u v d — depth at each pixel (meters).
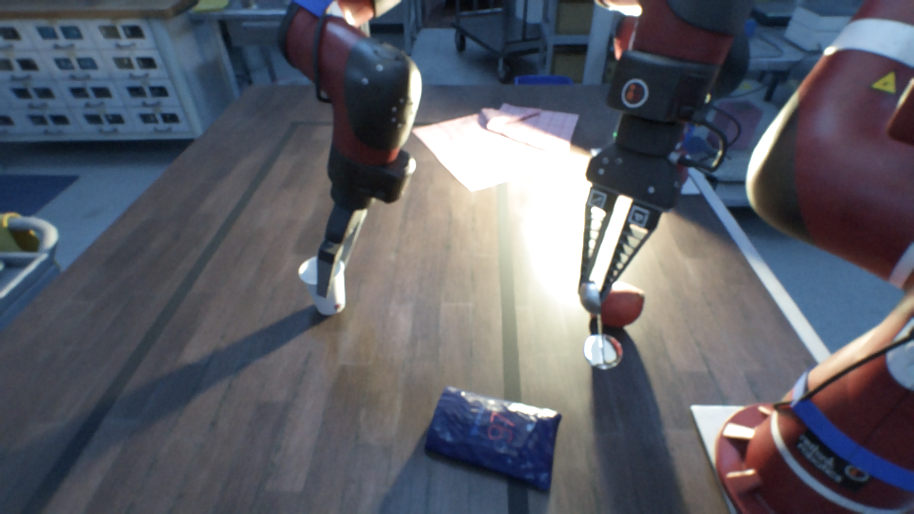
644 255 0.924
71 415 0.670
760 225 2.474
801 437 0.491
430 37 5.145
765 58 1.765
